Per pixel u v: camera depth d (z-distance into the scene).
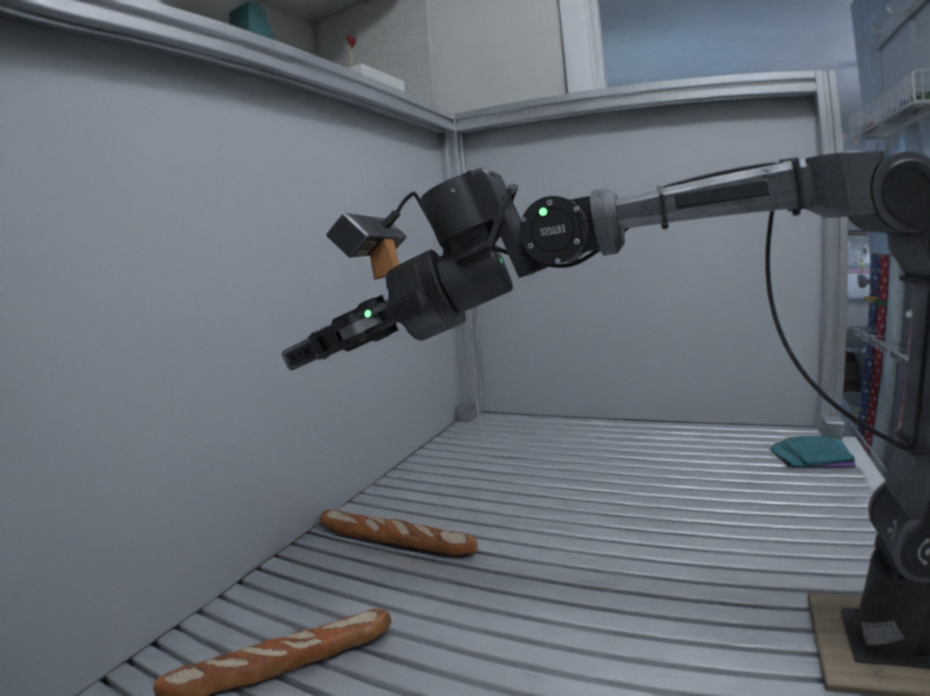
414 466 0.965
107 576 0.458
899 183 0.299
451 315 0.459
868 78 1.482
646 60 3.426
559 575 0.599
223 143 0.597
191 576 0.556
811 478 0.746
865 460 0.777
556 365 1.159
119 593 0.469
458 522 0.748
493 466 0.937
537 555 0.646
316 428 0.770
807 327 0.924
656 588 0.551
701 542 0.628
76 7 0.370
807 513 0.650
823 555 0.552
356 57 1.291
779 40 2.875
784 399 0.968
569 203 0.405
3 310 0.374
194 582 0.559
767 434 0.944
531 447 1.010
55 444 0.419
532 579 0.605
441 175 1.130
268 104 0.661
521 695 0.431
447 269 0.455
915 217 0.299
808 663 0.398
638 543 0.650
